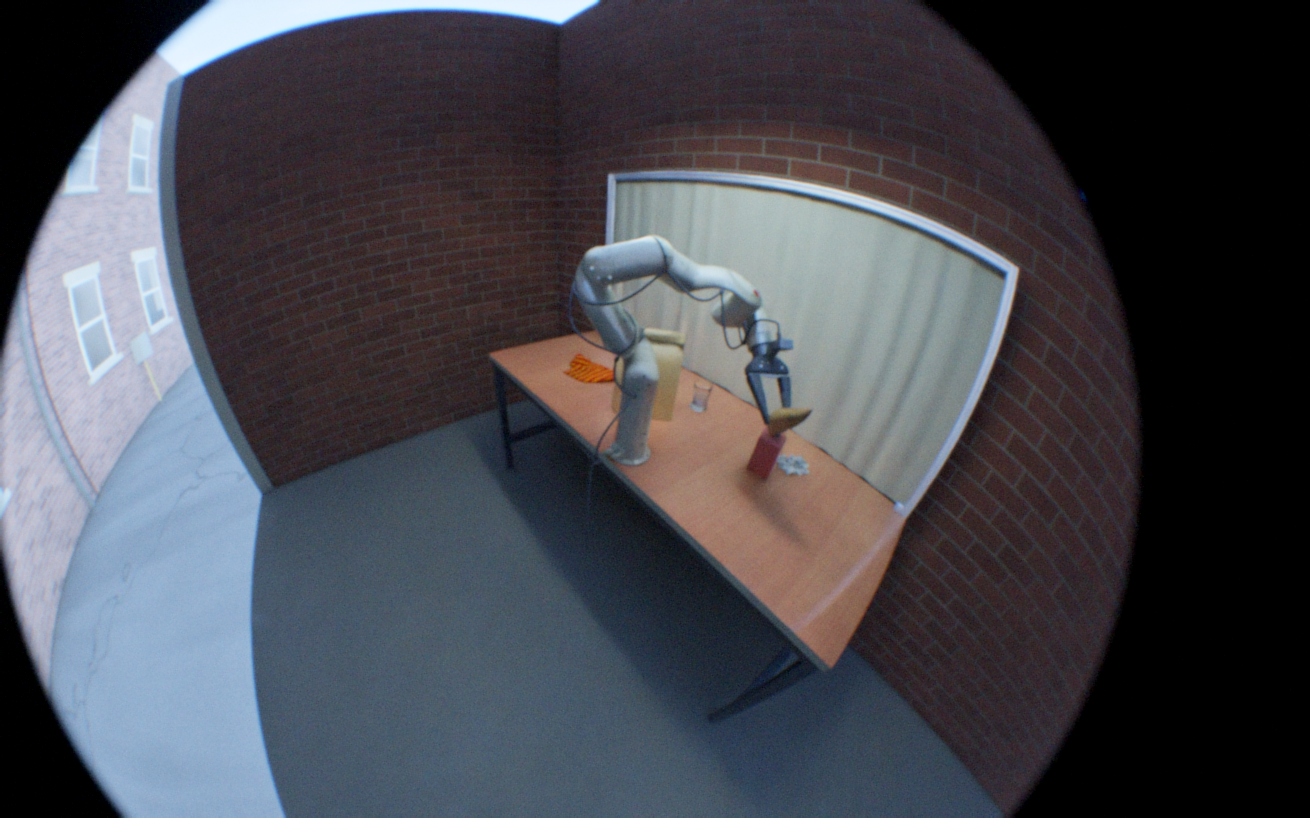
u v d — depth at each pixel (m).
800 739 0.850
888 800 0.463
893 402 0.782
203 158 0.591
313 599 1.317
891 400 0.787
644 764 0.881
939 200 0.396
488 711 1.040
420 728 0.952
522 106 1.407
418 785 0.771
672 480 0.957
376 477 2.019
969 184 0.269
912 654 0.806
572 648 1.260
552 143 1.655
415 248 1.672
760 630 1.268
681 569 1.552
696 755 0.887
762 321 0.753
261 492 1.826
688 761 0.872
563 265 2.166
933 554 0.740
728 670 1.145
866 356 0.828
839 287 0.818
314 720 0.872
